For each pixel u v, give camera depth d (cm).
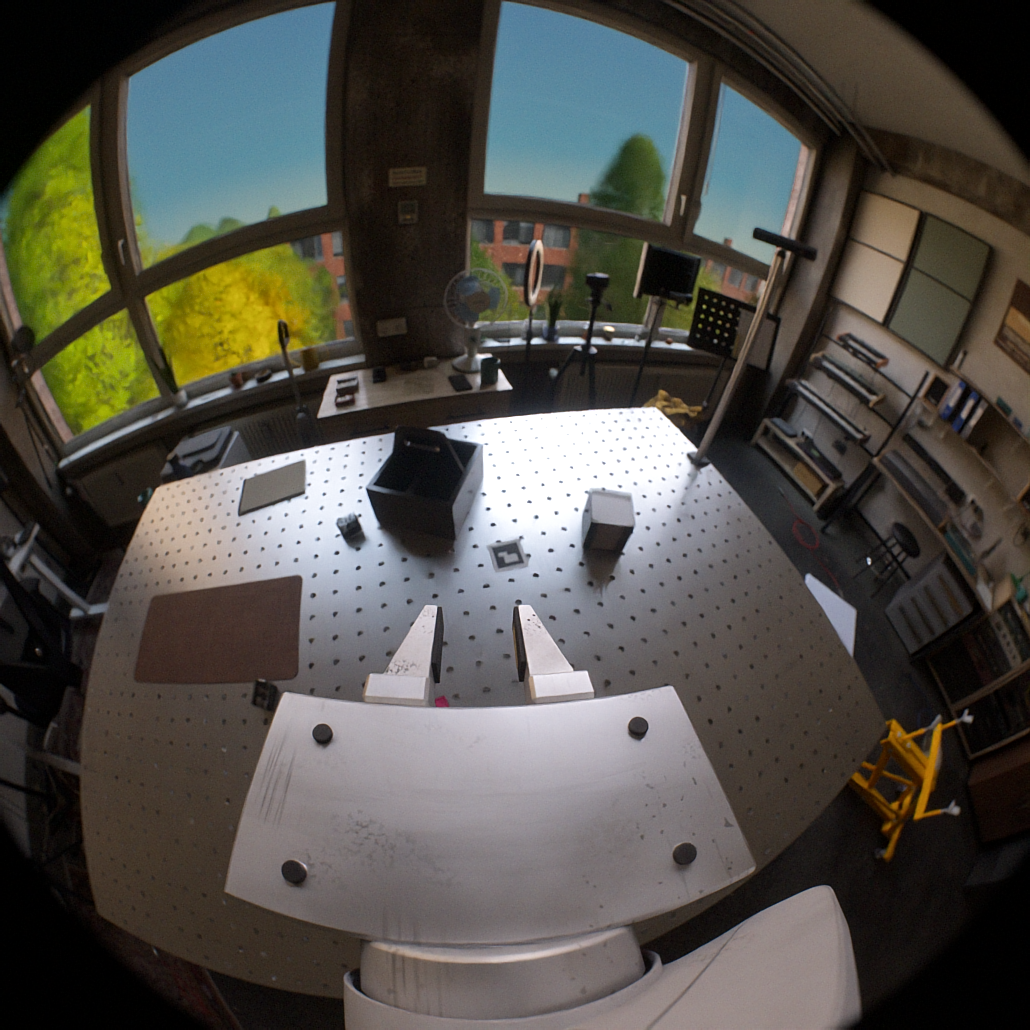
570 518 79.0
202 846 20.0
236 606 53.5
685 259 143.6
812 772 37.9
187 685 39.5
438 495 77.5
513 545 72.3
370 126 64.9
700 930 50.7
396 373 141.1
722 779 40.3
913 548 130.0
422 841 5.0
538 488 85.0
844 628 145.5
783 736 44.2
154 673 37.9
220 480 77.5
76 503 105.3
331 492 78.2
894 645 135.1
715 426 89.8
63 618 52.8
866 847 53.7
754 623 61.9
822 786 35.3
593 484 87.8
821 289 177.8
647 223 150.7
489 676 52.9
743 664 55.5
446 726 8.0
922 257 85.3
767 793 37.7
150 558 55.4
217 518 68.0
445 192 97.1
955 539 98.0
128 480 124.5
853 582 172.8
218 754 33.3
